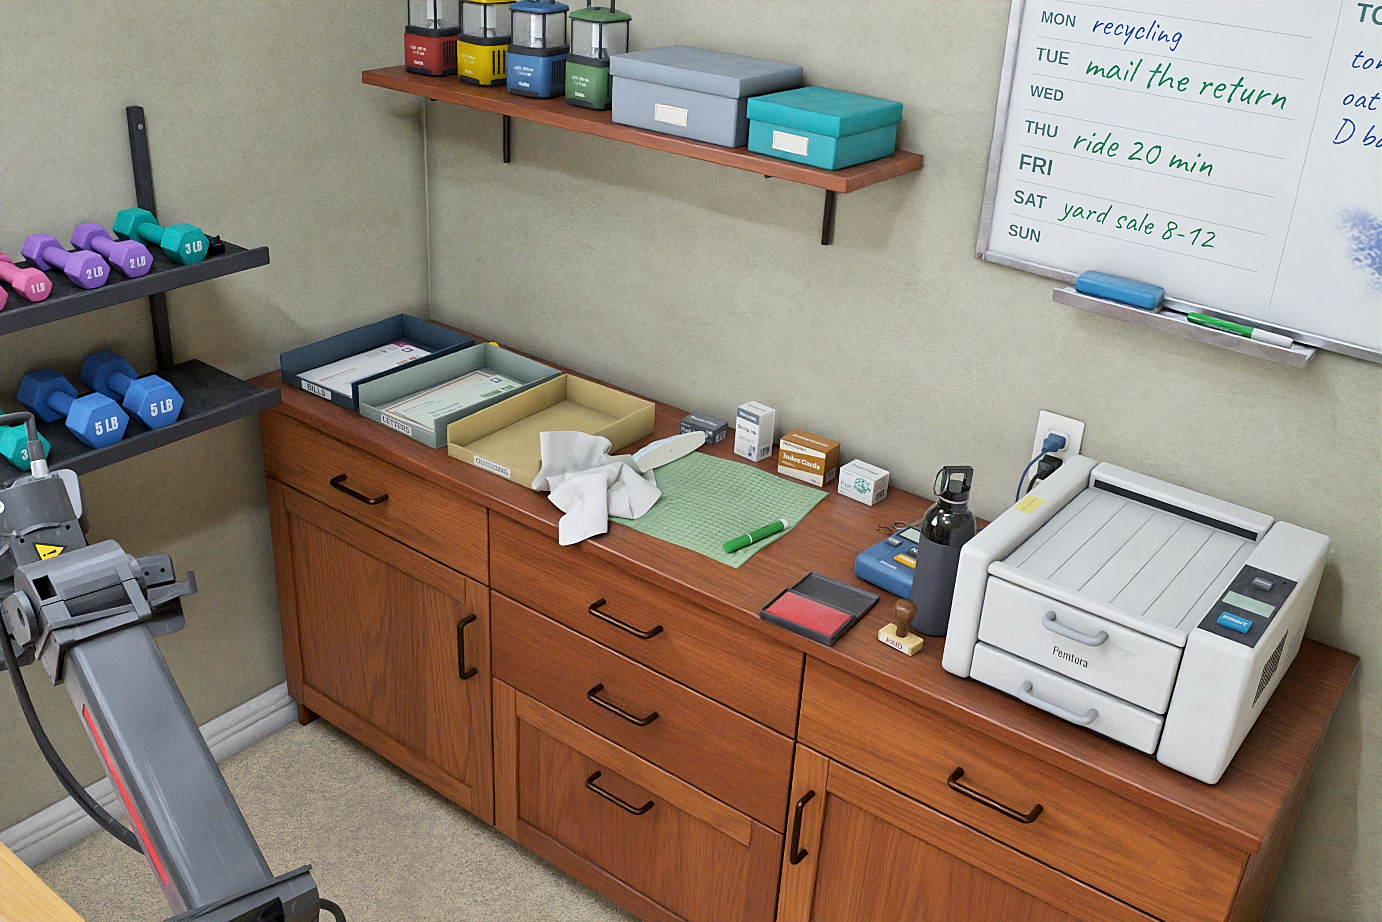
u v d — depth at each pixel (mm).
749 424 2192
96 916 2238
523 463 2147
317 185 2402
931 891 1782
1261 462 1769
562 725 2155
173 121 2129
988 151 1867
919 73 1892
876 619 1792
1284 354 1627
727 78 1856
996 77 1823
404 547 2266
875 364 2103
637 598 1942
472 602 2196
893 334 2064
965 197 1912
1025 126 1810
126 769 762
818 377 2180
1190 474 1837
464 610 2229
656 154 2235
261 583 2591
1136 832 1540
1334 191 1592
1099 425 1899
